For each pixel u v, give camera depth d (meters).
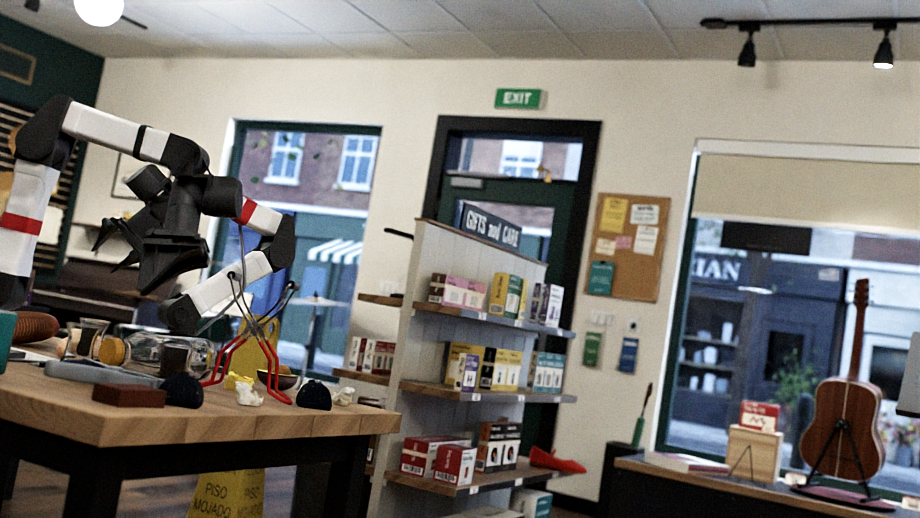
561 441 5.706
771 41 5.165
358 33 6.249
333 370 3.245
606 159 5.847
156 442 1.231
